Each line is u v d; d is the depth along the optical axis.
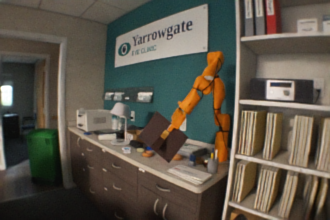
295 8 0.944
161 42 1.824
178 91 1.731
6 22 1.622
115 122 2.305
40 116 3.465
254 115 0.955
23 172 2.706
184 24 1.603
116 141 1.717
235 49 1.305
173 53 1.719
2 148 2.626
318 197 0.772
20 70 5.193
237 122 0.986
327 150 0.667
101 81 2.732
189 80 1.634
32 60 4.979
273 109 1.125
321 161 0.683
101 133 1.975
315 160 0.800
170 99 1.808
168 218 1.089
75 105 2.464
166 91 1.840
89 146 1.897
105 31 2.665
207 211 0.992
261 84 0.940
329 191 0.857
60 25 2.143
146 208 1.243
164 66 1.842
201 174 1.024
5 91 7.914
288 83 0.837
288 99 0.844
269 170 0.899
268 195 0.872
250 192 1.140
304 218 0.756
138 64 2.141
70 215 1.842
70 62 2.334
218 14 1.375
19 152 3.666
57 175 2.496
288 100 0.845
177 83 1.734
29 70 5.430
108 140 1.808
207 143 1.510
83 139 2.019
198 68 1.558
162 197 1.119
